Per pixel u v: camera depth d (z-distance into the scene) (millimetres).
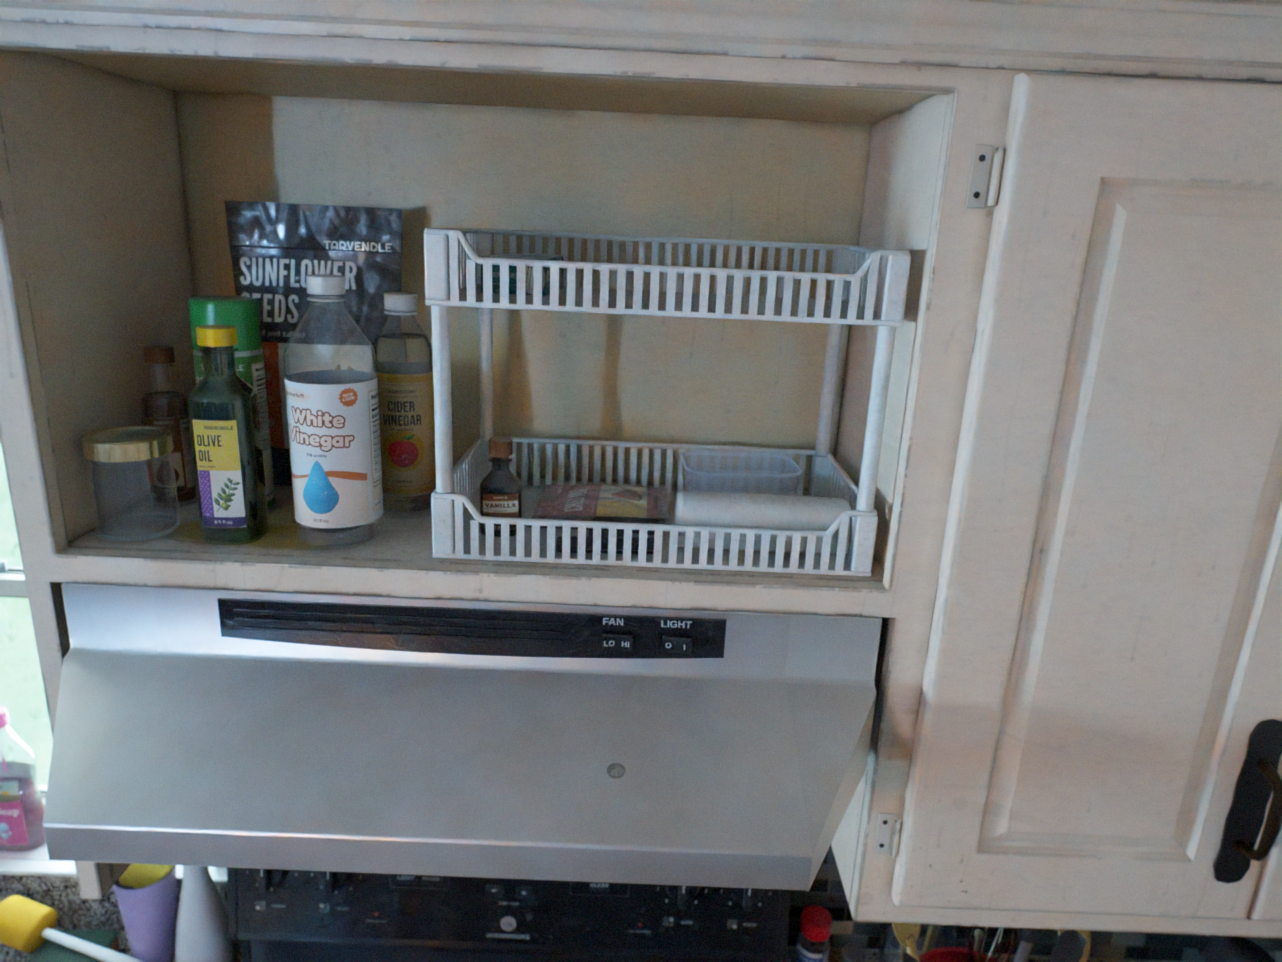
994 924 895
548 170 976
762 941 1157
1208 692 795
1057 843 850
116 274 868
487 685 787
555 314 1022
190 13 646
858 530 804
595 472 1030
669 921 1153
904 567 782
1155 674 790
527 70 665
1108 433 726
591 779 705
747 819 680
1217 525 749
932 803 830
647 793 696
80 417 822
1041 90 649
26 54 731
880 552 853
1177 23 634
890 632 808
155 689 766
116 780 685
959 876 854
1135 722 805
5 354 729
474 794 688
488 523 803
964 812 833
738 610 794
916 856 847
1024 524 748
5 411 743
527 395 1050
